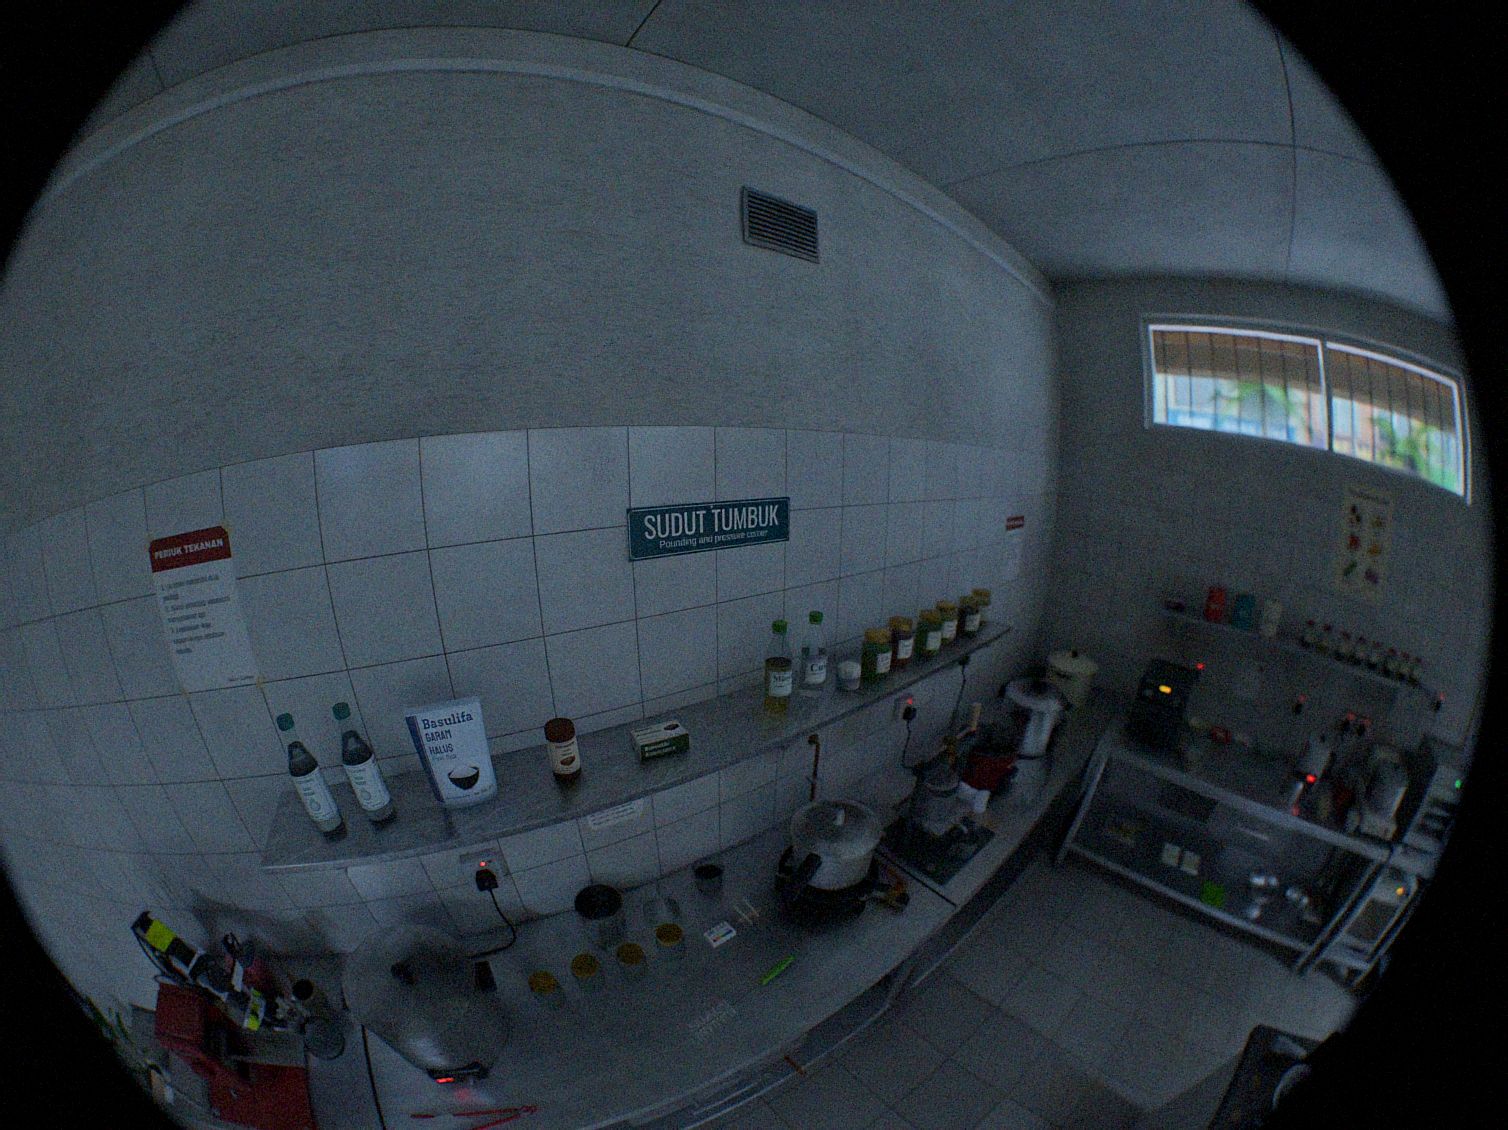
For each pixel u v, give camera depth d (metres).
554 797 0.768
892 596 1.462
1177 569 1.627
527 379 0.786
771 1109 0.855
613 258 0.810
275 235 0.444
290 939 0.609
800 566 1.221
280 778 0.623
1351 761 0.599
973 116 0.809
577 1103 0.493
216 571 0.522
